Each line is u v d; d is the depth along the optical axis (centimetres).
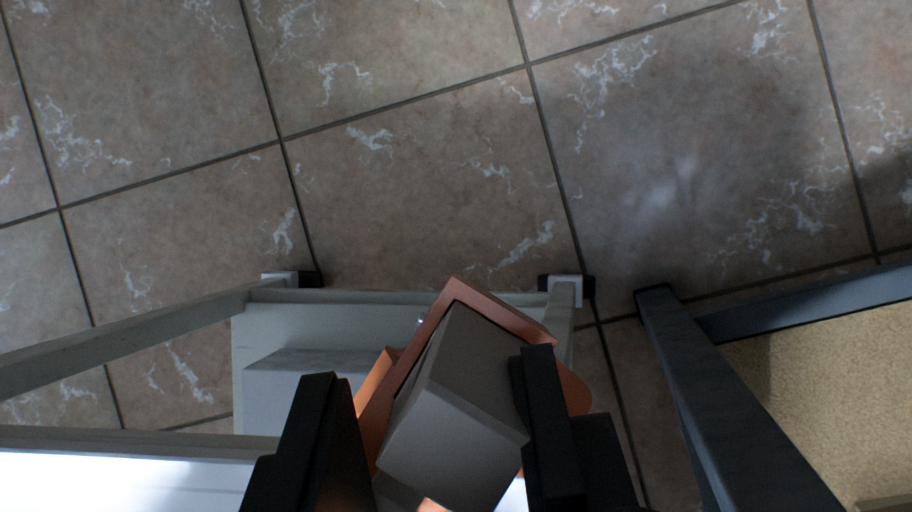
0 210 117.3
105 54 113.0
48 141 115.3
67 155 115.0
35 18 114.2
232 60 110.1
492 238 106.4
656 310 86.3
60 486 35.0
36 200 116.3
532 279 106.0
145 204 113.7
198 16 110.4
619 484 11.0
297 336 88.3
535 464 10.6
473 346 13.3
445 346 12.6
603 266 104.4
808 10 98.3
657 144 102.2
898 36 97.0
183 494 34.1
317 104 108.8
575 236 104.8
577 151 103.9
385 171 108.0
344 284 110.0
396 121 107.3
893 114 97.7
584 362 105.7
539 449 10.7
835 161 99.1
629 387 105.0
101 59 113.1
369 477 14.3
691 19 100.5
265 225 111.1
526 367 12.6
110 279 115.3
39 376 55.9
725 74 100.4
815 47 98.5
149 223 113.8
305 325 88.1
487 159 105.7
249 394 78.9
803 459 37.4
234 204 111.6
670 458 104.8
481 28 104.6
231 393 113.7
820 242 100.0
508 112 104.9
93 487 34.7
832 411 78.2
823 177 99.4
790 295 78.1
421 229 107.8
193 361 114.2
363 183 108.6
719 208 101.6
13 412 119.3
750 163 100.7
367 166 108.3
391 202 108.1
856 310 77.4
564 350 55.8
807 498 33.3
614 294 104.4
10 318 118.3
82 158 114.7
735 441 41.9
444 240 107.4
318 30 108.0
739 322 79.0
